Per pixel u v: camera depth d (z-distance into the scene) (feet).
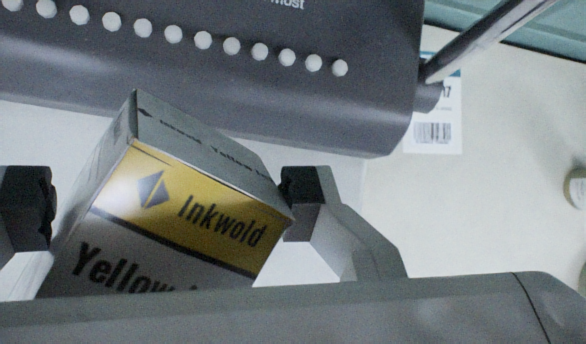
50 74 0.792
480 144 1.427
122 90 0.823
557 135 1.492
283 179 0.493
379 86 0.897
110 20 0.779
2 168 0.427
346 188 1.080
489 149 1.433
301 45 0.866
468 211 1.407
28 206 0.405
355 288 0.369
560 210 1.481
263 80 0.847
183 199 0.404
